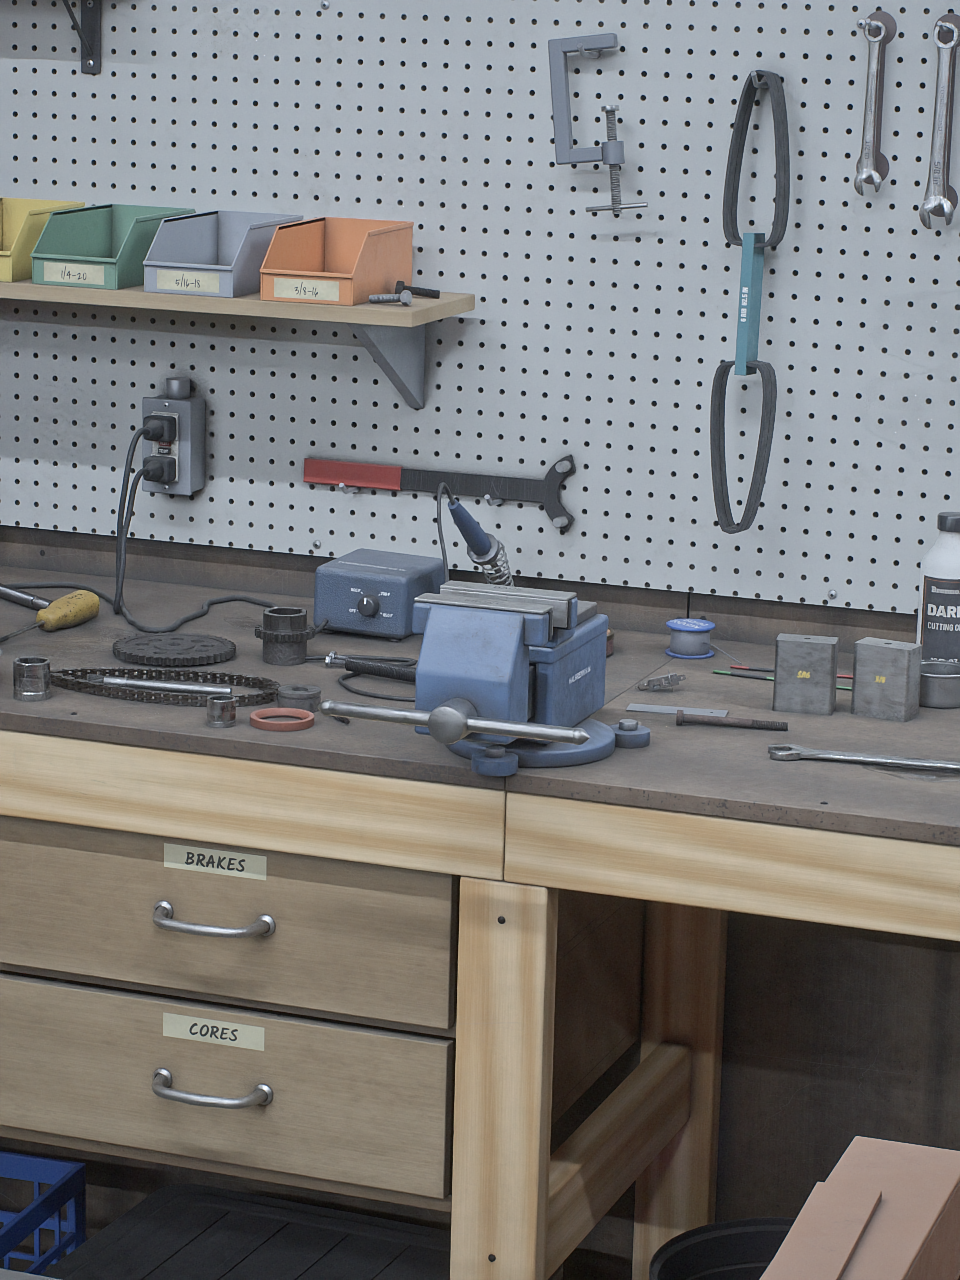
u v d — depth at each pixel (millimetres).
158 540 3823
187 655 3405
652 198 3503
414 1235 3641
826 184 3433
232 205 3678
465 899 3054
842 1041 3643
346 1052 3153
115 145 3715
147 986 3238
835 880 2920
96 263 3505
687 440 3543
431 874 3083
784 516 3521
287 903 3144
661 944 3652
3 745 3198
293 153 3640
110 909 3215
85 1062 3260
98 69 3700
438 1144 3137
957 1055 3598
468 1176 3110
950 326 3416
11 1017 3280
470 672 2903
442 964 3098
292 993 3161
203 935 3134
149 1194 4004
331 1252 3594
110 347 3768
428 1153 3143
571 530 3611
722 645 3568
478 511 3645
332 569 3544
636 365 3546
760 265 3443
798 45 3415
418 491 3666
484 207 3579
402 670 3340
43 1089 3284
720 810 2944
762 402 3428
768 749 3101
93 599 3587
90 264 3507
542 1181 3099
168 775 3140
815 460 3496
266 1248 3600
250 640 3531
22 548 3890
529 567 3637
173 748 3130
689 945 3640
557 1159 3312
